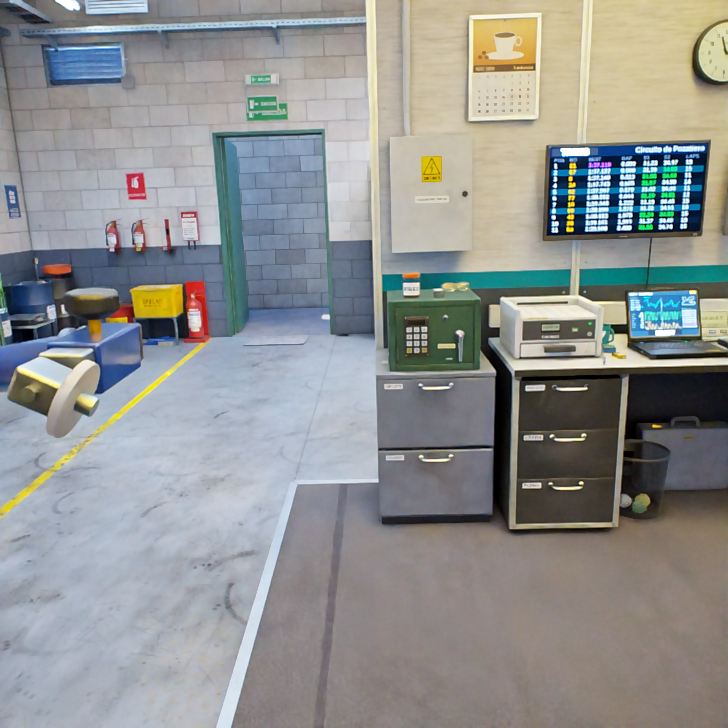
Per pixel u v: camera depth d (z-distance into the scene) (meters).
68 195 6.820
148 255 6.962
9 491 3.380
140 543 2.816
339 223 6.853
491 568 2.544
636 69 2.879
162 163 6.729
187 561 2.662
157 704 1.901
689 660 2.012
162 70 6.510
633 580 2.436
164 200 6.819
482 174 2.996
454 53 2.873
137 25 6.236
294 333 7.249
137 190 6.793
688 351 2.671
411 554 2.662
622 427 2.662
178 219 6.868
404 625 2.219
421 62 2.884
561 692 1.899
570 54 2.868
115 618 2.306
